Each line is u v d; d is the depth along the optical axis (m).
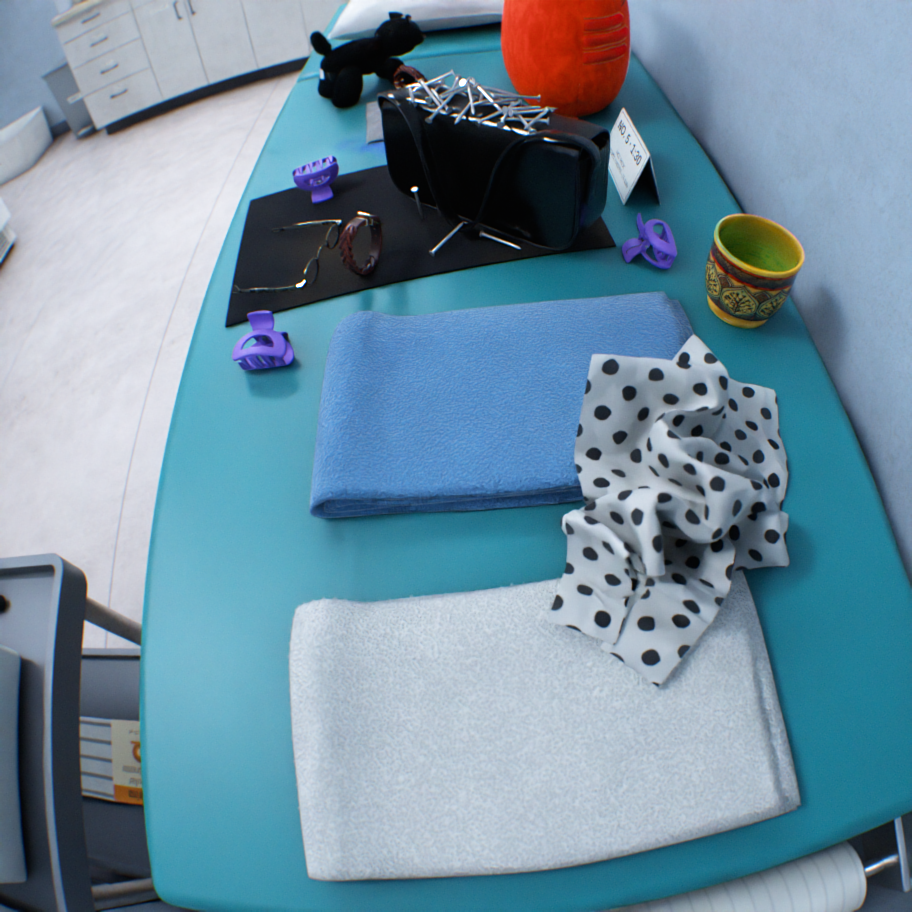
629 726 0.362
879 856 0.400
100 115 2.047
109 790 0.695
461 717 0.362
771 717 0.366
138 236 1.686
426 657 0.379
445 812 0.329
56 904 0.295
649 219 0.632
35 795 0.349
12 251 1.755
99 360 1.394
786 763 0.350
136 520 1.156
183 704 0.368
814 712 0.383
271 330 0.499
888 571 0.436
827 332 0.601
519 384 0.488
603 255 0.597
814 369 0.534
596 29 0.605
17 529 1.119
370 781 0.334
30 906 0.283
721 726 0.359
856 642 0.408
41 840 0.326
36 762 0.366
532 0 0.584
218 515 0.445
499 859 0.315
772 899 0.373
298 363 0.522
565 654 0.384
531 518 0.453
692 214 0.642
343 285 0.568
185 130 2.108
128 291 1.537
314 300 0.558
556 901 0.320
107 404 1.315
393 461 0.446
